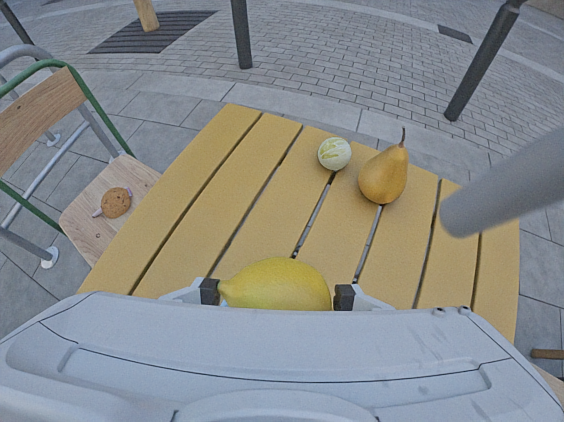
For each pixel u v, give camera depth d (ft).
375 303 0.423
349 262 1.064
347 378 0.235
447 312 0.338
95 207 2.251
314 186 1.250
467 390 0.201
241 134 1.434
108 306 0.311
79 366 0.208
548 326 2.853
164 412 0.169
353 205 1.196
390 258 1.067
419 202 1.201
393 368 0.240
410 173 1.288
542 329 2.844
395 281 1.018
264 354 0.259
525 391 0.176
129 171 2.453
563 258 3.368
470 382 0.211
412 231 1.126
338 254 1.082
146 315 0.306
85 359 0.219
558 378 1.488
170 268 1.060
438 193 1.252
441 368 0.238
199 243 1.115
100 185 2.381
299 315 0.338
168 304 0.340
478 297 0.962
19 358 0.170
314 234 1.129
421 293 0.989
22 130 1.641
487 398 0.179
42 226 3.856
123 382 0.202
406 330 0.301
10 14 5.892
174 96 5.452
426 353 0.255
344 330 0.306
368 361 0.249
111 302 0.322
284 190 1.241
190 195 1.238
